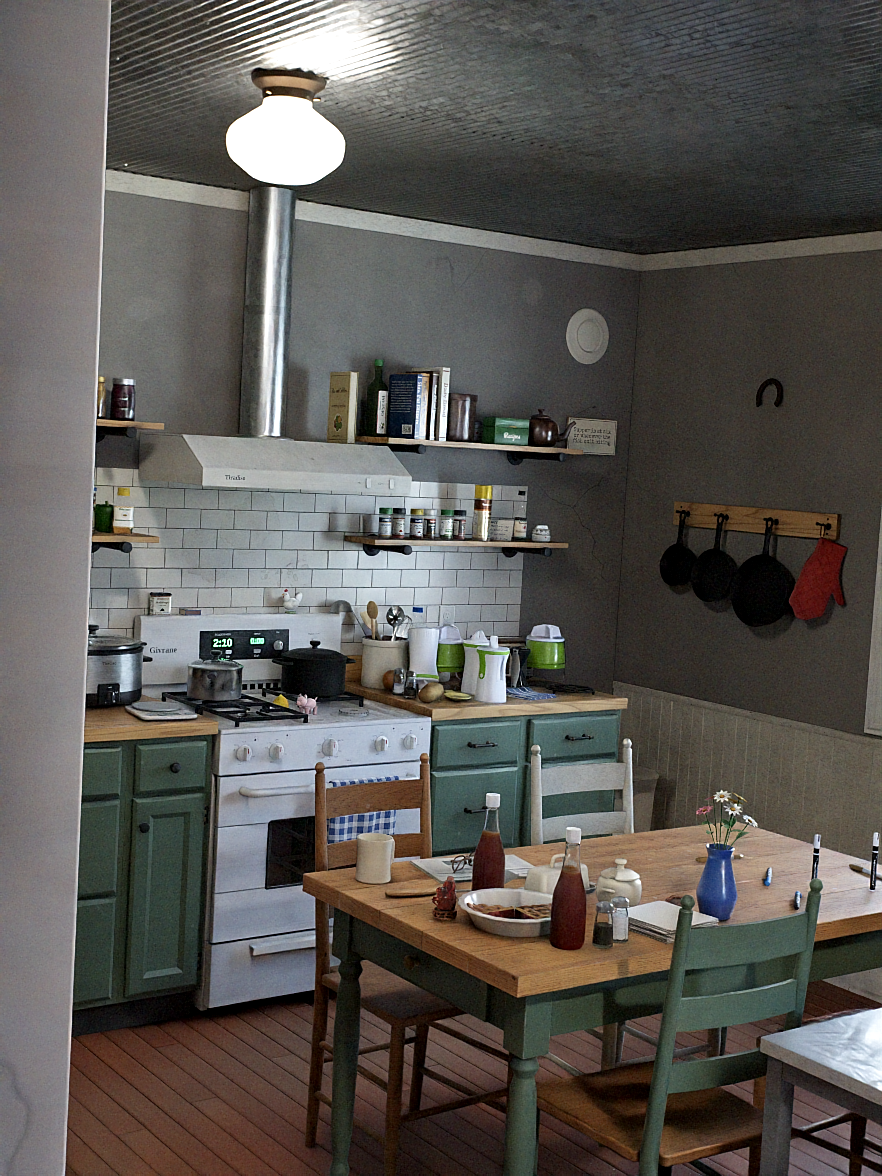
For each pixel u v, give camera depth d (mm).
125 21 3251
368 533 5738
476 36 3199
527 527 6157
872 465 5430
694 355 6114
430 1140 4102
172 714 4720
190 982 4785
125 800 4625
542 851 4029
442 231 5778
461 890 3612
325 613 5601
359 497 5701
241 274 5350
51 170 695
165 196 5153
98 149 707
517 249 5982
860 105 3615
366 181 4983
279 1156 3962
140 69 3647
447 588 5964
